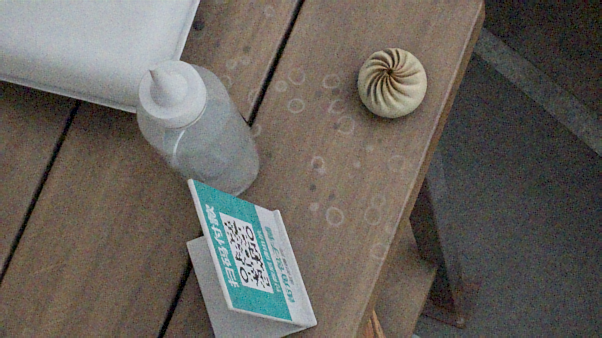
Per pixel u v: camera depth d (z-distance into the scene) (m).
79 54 0.930
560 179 1.712
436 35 0.960
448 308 1.664
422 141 0.939
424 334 1.683
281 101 0.964
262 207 0.944
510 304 1.676
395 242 0.935
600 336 1.647
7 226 0.969
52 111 0.990
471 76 1.769
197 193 0.823
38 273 0.955
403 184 0.933
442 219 1.265
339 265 0.924
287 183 0.946
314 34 0.975
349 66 0.964
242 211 0.882
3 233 0.968
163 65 0.820
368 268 0.920
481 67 1.771
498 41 1.777
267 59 0.975
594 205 1.695
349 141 0.948
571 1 1.773
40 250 0.960
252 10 0.988
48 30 0.940
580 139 1.724
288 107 0.962
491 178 1.726
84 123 0.983
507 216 1.709
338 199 0.937
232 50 0.981
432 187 1.141
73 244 0.958
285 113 0.961
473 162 1.736
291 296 0.900
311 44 0.973
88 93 0.950
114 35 0.930
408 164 0.936
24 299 0.951
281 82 0.968
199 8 0.995
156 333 0.930
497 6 1.787
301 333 0.914
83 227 0.960
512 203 1.713
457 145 1.746
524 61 1.764
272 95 0.966
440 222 1.259
